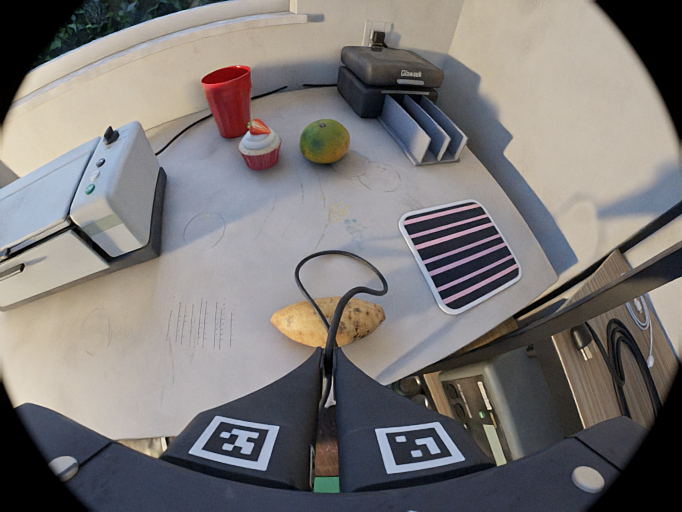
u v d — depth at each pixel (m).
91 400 0.185
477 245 0.346
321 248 0.326
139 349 0.234
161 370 0.228
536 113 0.390
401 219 0.355
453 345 0.276
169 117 0.474
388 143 0.449
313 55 0.486
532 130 0.420
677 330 0.178
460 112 0.620
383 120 0.475
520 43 0.335
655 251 0.214
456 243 0.344
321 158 0.371
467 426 0.391
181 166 0.387
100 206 0.184
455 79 0.577
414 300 0.302
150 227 0.286
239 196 0.358
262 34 0.397
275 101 0.507
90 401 0.184
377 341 0.274
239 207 0.348
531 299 0.313
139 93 0.380
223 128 0.403
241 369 0.245
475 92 0.533
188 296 0.278
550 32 0.261
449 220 0.364
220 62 0.418
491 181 0.433
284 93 0.530
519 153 0.482
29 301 0.214
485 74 0.472
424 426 0.055
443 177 0.417
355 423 0.061
